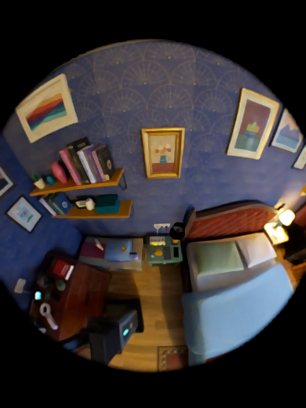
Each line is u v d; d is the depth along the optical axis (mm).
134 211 1107
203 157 656
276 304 516
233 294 745
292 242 1187
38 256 761
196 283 971
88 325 519
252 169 676
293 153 467
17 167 574
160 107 447
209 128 509
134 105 438
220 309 686
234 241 1246
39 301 515
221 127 492
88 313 782
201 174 760
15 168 555
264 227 1277
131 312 842
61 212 859
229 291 764
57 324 420
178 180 812
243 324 516
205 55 217
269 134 444
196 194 916
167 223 1273
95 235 1598
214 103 398
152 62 273
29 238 698
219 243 1157
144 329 965
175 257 1182
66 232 1245
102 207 806
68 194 922
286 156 517
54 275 718
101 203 831
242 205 899
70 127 488
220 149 599
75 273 767
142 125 523
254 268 930
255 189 830
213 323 607
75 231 1435
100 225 1346
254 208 920
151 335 901
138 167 733
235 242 1233
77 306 677
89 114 451
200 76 305
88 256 1326
